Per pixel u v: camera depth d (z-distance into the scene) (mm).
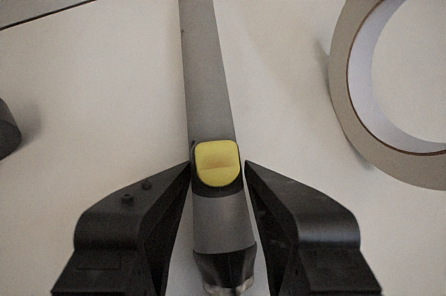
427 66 186
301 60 177
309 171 162
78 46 165
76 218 144
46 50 162
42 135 152
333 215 73
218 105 134
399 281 153
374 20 128
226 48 174
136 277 70
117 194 87
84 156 152
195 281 143
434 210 164
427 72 185
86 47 165
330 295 61
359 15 129
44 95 157
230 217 121
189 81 140
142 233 73
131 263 67
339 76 157
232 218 121
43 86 158
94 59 164
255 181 120
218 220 120
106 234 70
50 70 160
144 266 77
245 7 182
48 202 145
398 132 141
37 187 146
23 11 159
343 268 66
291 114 169
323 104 172
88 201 147
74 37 166
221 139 128
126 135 156
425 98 180
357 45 139
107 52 166
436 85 183
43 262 139
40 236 141
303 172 162
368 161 167
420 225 162
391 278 153
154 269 99
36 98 156
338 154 166
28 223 142
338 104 166
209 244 119
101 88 161
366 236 157
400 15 193
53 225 143
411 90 180
